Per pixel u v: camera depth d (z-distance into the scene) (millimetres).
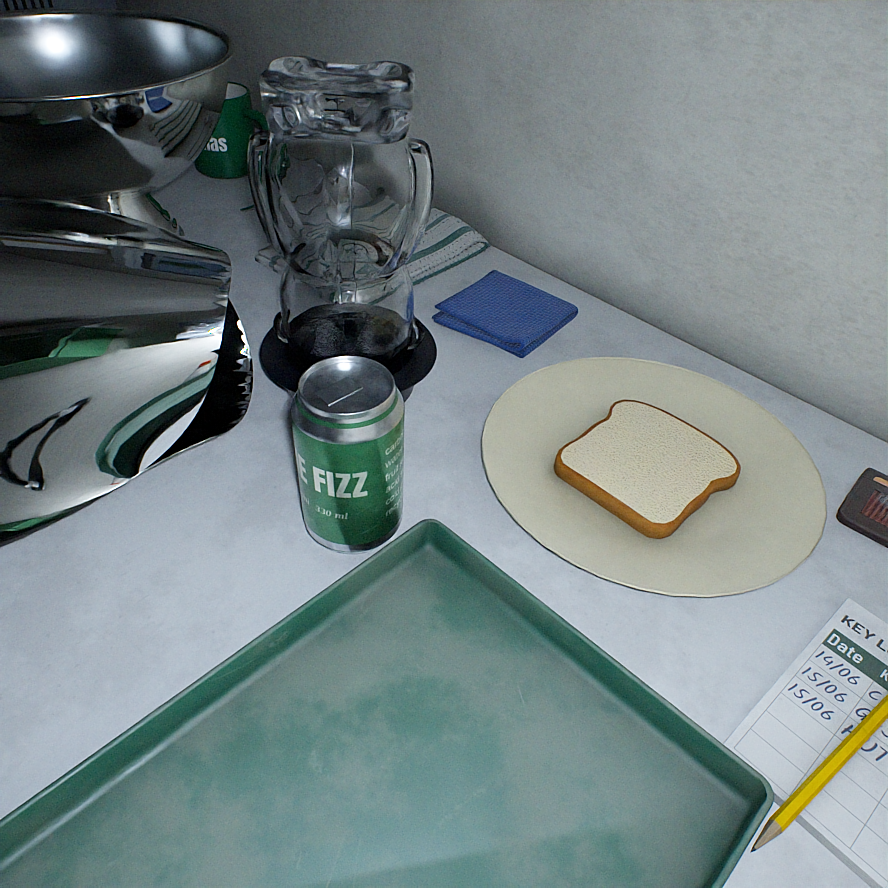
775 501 502
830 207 532
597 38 606
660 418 554
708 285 634
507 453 521
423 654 405
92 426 432
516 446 530
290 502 492
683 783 358
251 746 361
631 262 682
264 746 361
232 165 889
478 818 340
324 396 392
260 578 443
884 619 444
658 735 375
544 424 556
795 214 553
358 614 423
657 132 605
